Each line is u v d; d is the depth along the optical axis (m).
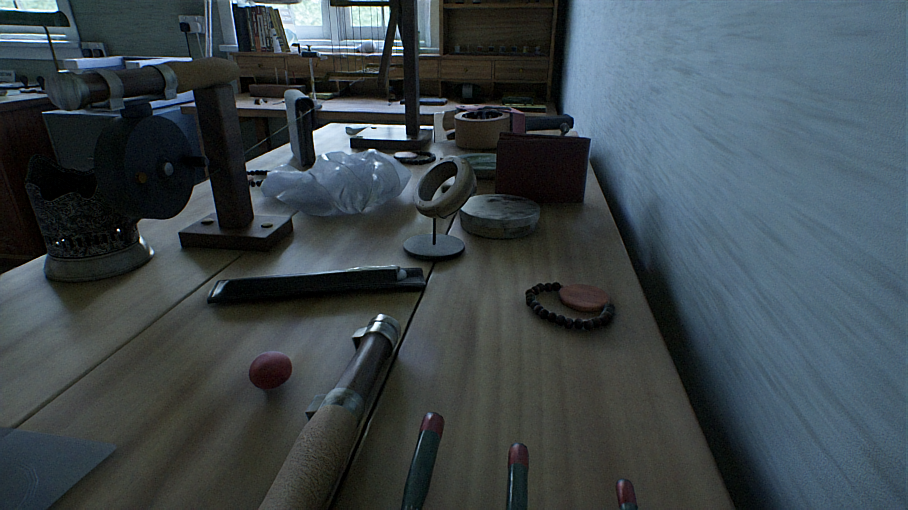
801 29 0.262
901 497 0.178
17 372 0.325
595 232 0.552
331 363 0.334
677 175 0.454
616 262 0.481
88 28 2.669
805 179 0.249
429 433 0.239
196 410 0.293
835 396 0.216
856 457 0.201
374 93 2.557
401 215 0.598
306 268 0.465
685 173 0.432
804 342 0.240
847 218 0.215
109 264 0.445
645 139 0.586
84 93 0.324
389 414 0.290
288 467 0.220
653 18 0.588
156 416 0.289
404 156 0.836
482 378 0.321
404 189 0.695
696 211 0.399
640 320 0.386
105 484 0.246
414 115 0.936
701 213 0.388
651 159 0.552
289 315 0.389
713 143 0.373
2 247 2.382
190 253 0.495
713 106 0.378
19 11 2.381
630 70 0.703
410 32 0.881
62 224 0.423
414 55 0.896
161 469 0.254
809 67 0.252
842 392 0.211
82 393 0.307
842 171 0.221
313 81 2.034
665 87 0.515
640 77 0.635
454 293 0.423
